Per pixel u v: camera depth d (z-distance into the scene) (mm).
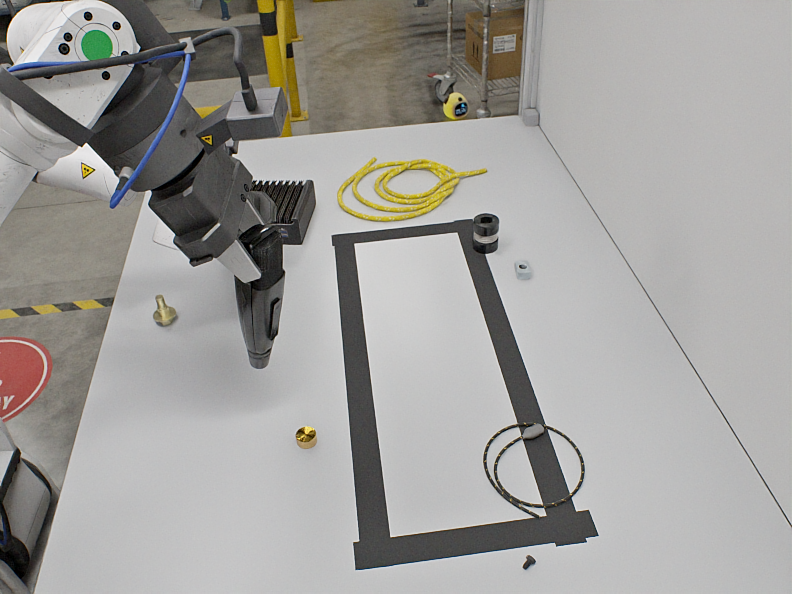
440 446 858
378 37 4346
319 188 1344
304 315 1058
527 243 1177
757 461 806
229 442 876
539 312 1041
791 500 746
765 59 708
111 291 2473
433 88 3705
